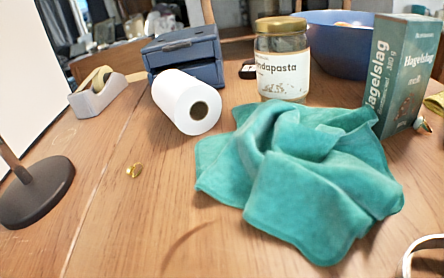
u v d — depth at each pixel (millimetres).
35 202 205
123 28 4389
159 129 314
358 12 408
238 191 200
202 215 188
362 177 137
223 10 5347
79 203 216
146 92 445
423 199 155
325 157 203
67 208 212
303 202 151
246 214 166
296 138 185
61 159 270
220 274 144
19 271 149
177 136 292
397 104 197
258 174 170
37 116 372
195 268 149
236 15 5431
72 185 242
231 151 219
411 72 178
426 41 161
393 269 119
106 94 422
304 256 144
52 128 398
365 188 136
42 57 391
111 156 285
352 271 127
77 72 843
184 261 155
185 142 278
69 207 213
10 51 300
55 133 375
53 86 428
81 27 5161
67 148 318
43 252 167
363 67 312
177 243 168
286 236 152
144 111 372
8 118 296
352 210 120
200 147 261
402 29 151
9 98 300
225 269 146
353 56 296
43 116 390
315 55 357
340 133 196
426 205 149
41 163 267
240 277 140
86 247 171
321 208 144
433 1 921
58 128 391
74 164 278
